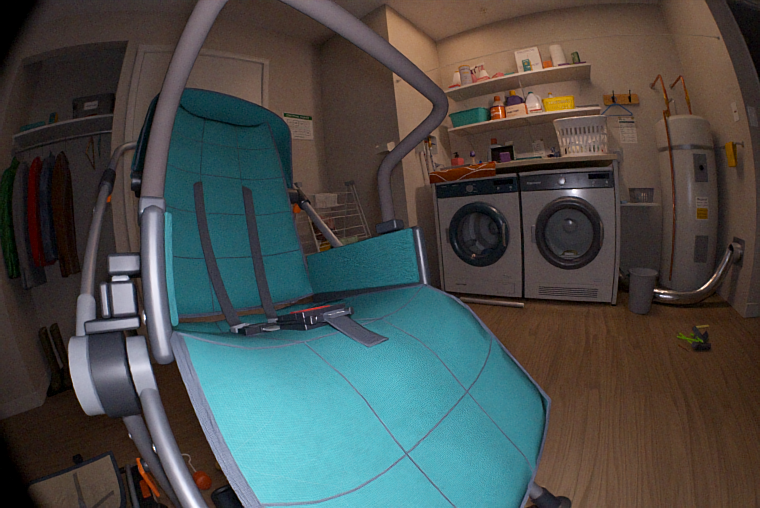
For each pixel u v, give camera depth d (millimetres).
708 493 173
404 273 372
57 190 582
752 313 649
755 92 397
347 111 2071
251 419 99
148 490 315
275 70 1784
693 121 934
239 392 109
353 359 191
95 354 114
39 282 536
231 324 336
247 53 1542
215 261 380
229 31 1358
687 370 642
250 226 467
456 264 1988
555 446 593
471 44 2123
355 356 194
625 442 502
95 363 110
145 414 138
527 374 280
